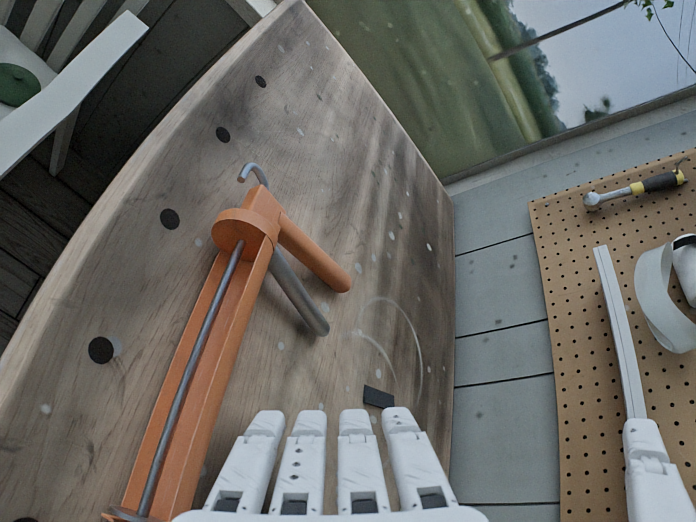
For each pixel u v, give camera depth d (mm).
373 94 707
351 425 153
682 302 446
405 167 728
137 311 253
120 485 205
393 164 685
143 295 260
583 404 474
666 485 83
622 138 697
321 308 419
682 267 431
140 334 251
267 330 349
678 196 527
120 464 210
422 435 138
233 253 301
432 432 547
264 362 336
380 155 649
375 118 678
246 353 323
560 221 673
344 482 109
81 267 226
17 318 786
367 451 128
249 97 410
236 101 391
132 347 243
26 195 864
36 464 170
